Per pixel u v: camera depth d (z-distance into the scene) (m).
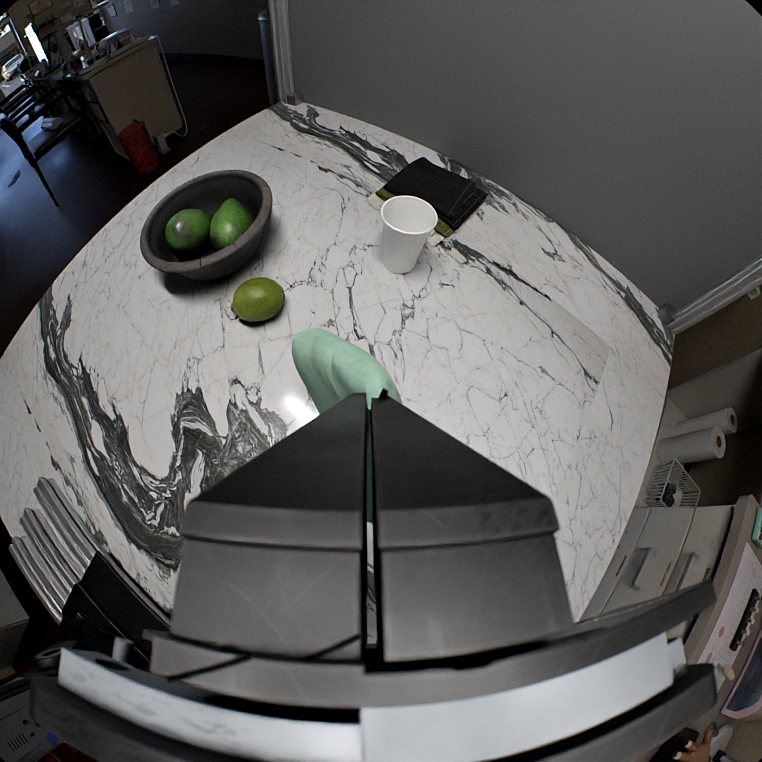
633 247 0.446
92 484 0.318
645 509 0.669
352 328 0.414
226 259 0.363
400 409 0.098
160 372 0.372
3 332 1.033
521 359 0.425
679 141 0.248
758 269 0.260
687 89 0.179
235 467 0.350
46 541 0.259
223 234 0.372
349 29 0.367
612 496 0.380
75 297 0.390
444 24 0.299
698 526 0.466
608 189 0.397
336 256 0.445
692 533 0.471
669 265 0.415
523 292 0.459
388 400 0.112
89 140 1.547
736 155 0.192
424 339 0.419
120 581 0.259
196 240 0.376
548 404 0.410
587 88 0.280
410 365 0.406
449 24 0.296
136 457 0.338
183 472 0.341
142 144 1.218
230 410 0.369
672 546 0.505
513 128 0.414
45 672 0.100
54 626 0.694
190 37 1.727
